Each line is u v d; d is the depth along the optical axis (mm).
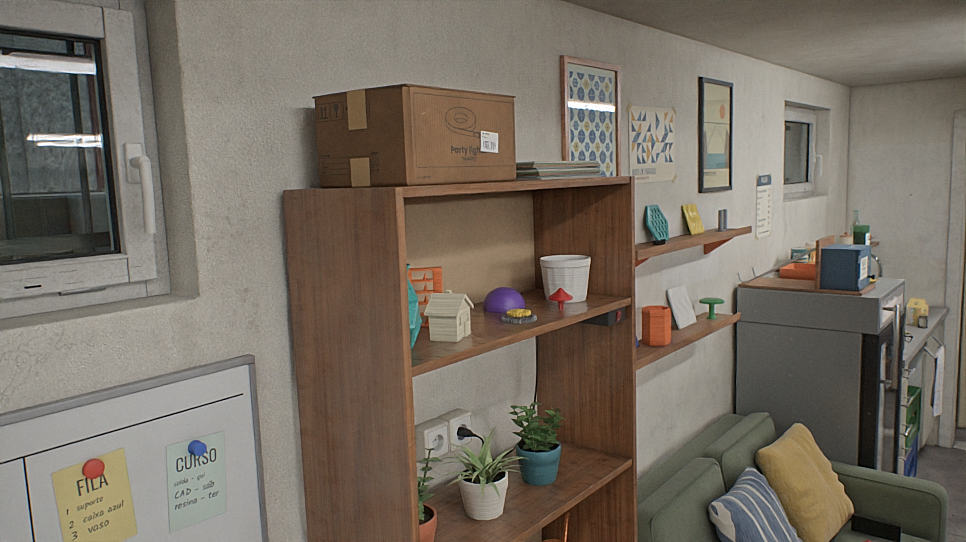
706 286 2985
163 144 1260
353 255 1226
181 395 1206
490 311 1655
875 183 4638
